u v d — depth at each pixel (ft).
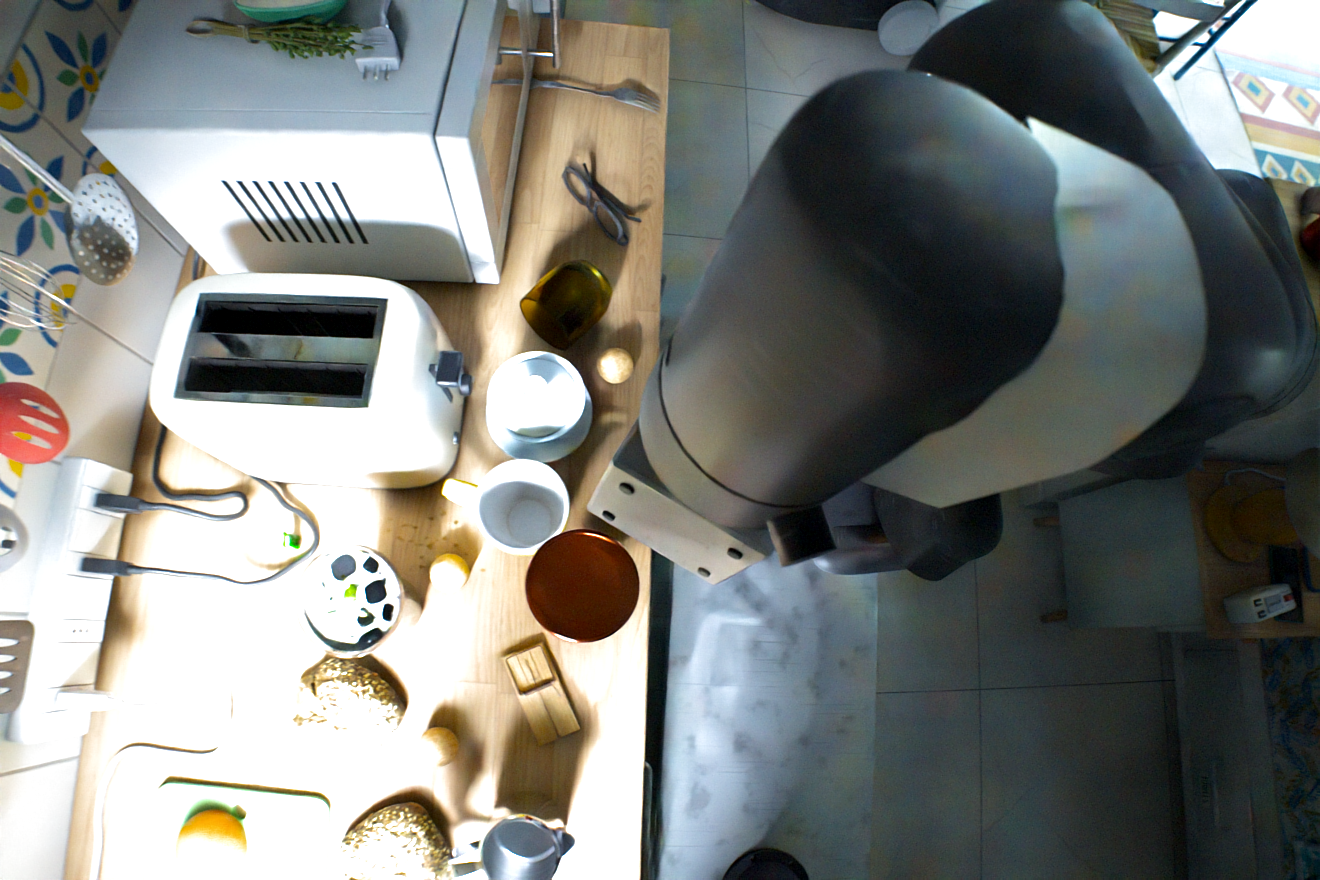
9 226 1.598
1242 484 3.814
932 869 4.739
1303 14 8.226
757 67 6.546
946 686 5.122
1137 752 5.132
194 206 1.964
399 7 1.807
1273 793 4.159
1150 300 0.378
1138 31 5.356
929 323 0.363
